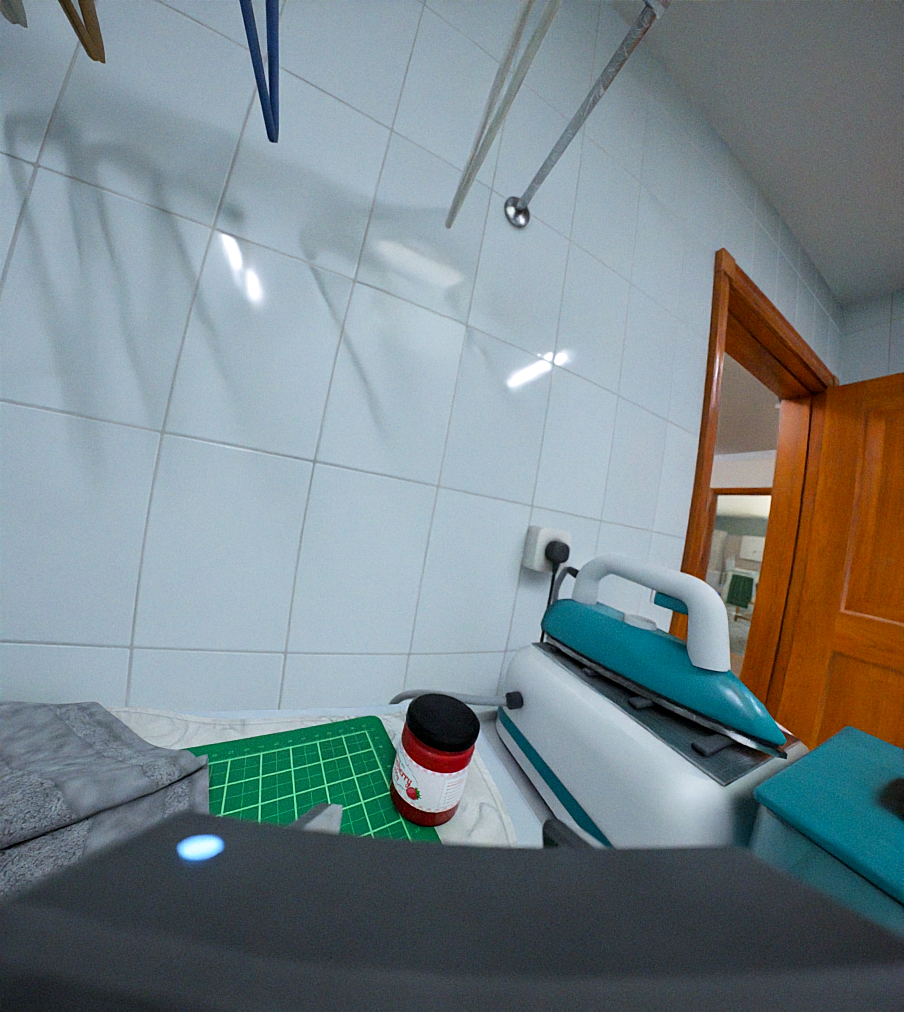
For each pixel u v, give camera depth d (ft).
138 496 1.121
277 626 1.352
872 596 3.113
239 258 1.201
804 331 3.453
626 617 1.086
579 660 1.107
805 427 3.988
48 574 1.014
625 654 0.982
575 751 0.818
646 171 2.160
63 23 0.897
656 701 0.862
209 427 1.207
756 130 2.467
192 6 1.043
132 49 0.985
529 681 1.075
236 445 1.252
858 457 3.384
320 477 1.395
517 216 1.681
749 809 0.575
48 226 0.945
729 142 2.605
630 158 2.084
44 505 1.000
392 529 1.540
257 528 1.302
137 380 1.095
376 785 0.768
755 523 22.165
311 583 1.403
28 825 0.449
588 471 2.029
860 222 2.956
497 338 1.710
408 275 1.492
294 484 1.353
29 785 0.503
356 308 1.406
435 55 1.462
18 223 0.911
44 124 0.910
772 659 3.924
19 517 0.972
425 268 1.523
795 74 2.068
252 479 1.284
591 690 0.947
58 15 0.889
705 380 2.553
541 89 1.742
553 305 1.853
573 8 1.813
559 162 1.824
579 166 1.891
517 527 1.828
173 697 1.194
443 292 1.570
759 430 8.758
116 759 0.642
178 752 0.676
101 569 1.081
